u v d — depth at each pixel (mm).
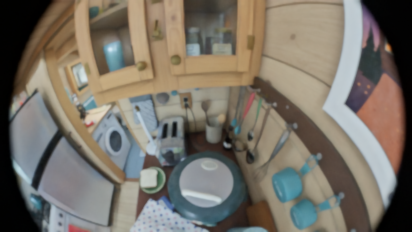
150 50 262
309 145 176
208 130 748
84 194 595
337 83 93
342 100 92
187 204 292
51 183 240
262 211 347
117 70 259
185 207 287
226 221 429
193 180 347
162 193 536
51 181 248
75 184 525
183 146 582
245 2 185
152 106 674
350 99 78
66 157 503
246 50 283
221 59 296
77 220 364
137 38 216
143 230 314
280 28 197
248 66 317
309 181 179
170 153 554
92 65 216
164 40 252
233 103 679
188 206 288
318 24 93
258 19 235
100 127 1118
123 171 1498
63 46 374
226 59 297
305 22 120
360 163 63
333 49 90
